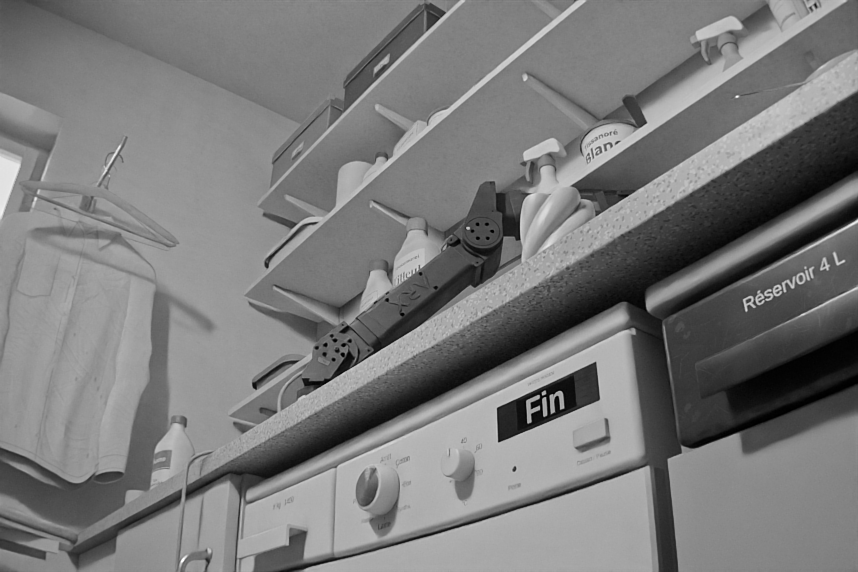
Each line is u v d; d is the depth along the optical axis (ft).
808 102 1.380
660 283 1.713
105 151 6.851
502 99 4.961
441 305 3.550
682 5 4.225
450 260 3.528
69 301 5.615
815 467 1.257
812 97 1.374
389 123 6.614
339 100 7.182
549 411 1.852
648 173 3.753
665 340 1.643
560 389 1.847
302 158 7.013
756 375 1.332
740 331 1.485
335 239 6.319
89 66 7.089
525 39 5.787
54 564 5.057
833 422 1.258
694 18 4.304
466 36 5.770
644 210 1.673
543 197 2.242
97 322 5.714
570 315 2.016
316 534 2.530
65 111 6.716
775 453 1.338
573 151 5.313
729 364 1.385
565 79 4.794
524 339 2.129
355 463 2.478
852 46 2.940
